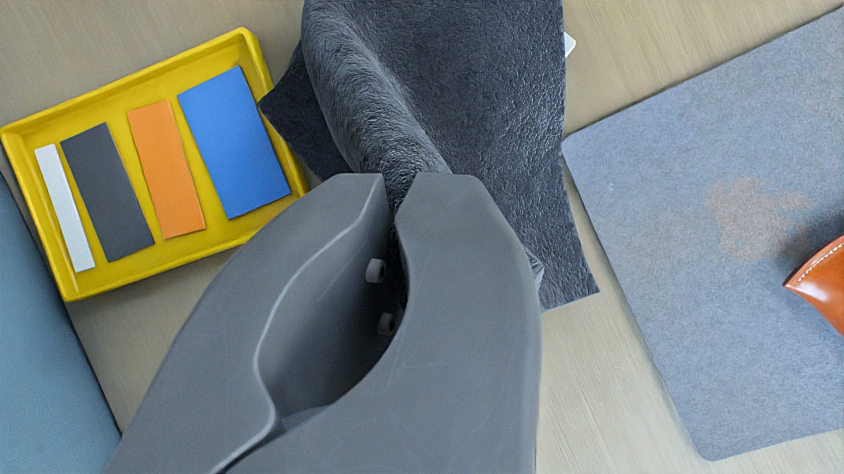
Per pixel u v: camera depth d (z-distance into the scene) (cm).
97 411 34.4
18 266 33.6
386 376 9.9
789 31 26.7
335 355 14.4
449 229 12.8
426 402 9.4
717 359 27.8
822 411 27.2
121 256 33.2
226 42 30.7
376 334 16.0
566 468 30.0
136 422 9.8
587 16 28.1
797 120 26.5
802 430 27.4
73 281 34.0
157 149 32.2
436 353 10.1
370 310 15.3
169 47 32.2
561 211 28.4
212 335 10.9
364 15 26.0
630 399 29.1
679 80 27.6
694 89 27.1
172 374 10.4
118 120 32.8
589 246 28.9
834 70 26.1
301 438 9.2
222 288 11.8
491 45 25.3
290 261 12.3
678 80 27.6
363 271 14.3
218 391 10.0
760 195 26.9
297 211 14.0
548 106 26.7
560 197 28.4
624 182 28.0
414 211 13.6
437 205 13.8
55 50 33.5
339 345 14.4
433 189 14.4
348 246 13.4
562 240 28.3
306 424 9.4
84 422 33.4
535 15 25.1
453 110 26.4
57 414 32.1
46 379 32.3
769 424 27.7
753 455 28.3
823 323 26.9
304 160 30.1
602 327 29.1
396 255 16.3
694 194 27.4
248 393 9.9
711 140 27.1
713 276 27.6
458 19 25.3
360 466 8.8
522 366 9.7
